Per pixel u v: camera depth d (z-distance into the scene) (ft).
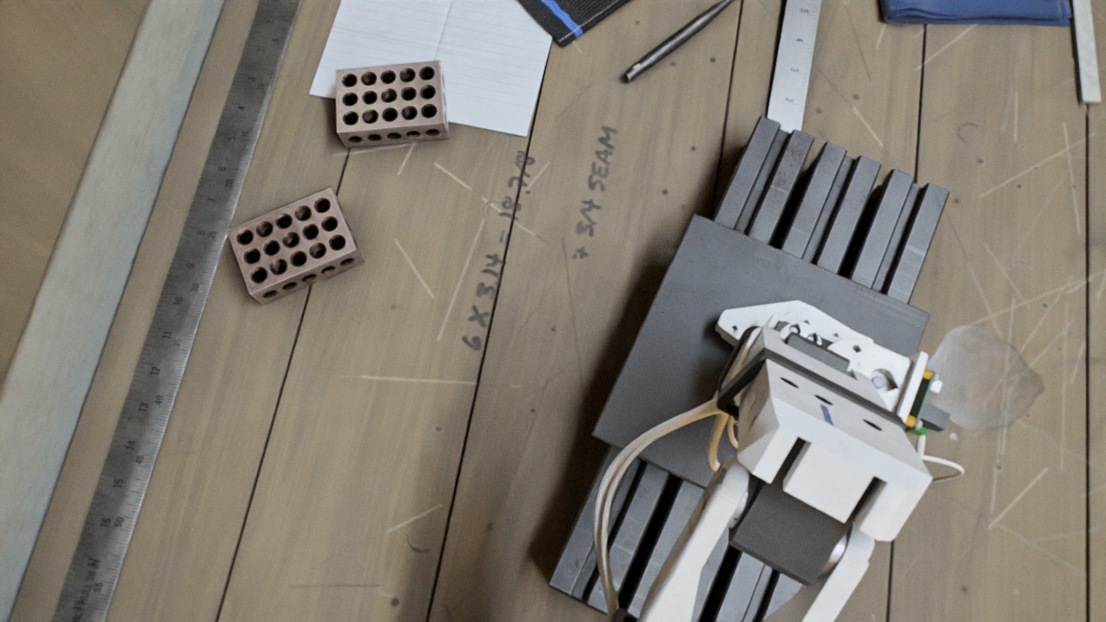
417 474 1.744
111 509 1.730
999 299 1.832
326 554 1.701
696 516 0.885
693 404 1.613
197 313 1.851
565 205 1.917
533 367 1.807
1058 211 1.889
